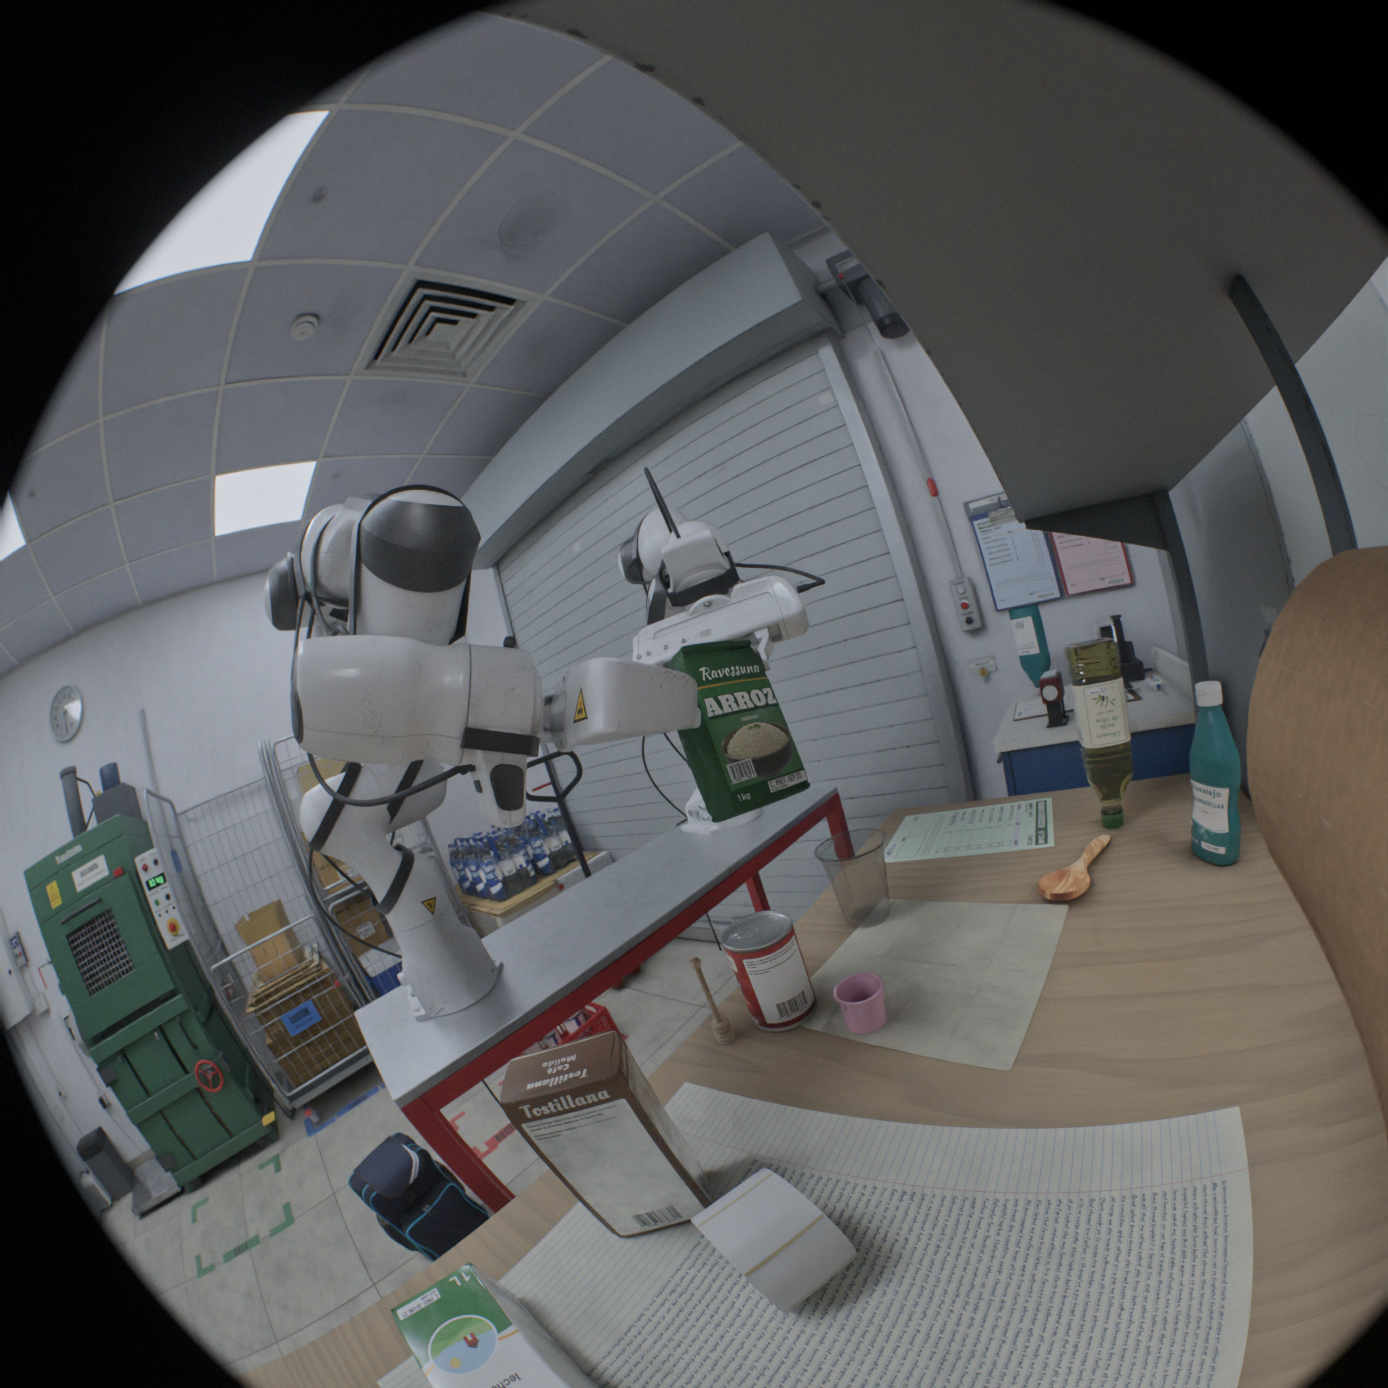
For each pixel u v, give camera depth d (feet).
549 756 6.944
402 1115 4.717
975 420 0.972
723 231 3.694
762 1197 0.710
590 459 6.017
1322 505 0.375
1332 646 0.238
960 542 4.854
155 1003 2.557
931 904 2.135
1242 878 1.366
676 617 1.864
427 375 4.374
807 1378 0.432
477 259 2.817
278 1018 4.253
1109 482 1.685
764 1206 0.688
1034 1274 0.534
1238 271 0.235
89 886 1.859
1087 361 0.659
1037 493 1.794
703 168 2.522
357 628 0.908
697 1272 0.736
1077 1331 0.361
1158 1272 0.393
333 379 3.300
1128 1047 1.001
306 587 1.403
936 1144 0.971
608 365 4.991
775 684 6.194
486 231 2.457
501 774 1.007
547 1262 0.754
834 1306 0.602
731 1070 1.457
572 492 7.397
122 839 2.627
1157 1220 0.509
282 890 6.315
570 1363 0.431
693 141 2.074
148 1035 2.191
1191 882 1.514
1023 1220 0.674
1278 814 0.338
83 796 2.402
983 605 4.958
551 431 5.807
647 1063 5.580
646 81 1.072
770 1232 0.635
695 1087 1.406
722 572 1.883
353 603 0.851
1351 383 0.575
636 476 6.248
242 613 5.787
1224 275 0.263
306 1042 4.526
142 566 2.915
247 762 5.969
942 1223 0.744
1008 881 2.097
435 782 1.043
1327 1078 0.504
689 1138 1.187
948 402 4.329
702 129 1.913
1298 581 1.154
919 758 5.536
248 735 6.011
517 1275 0.697
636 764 7.956
